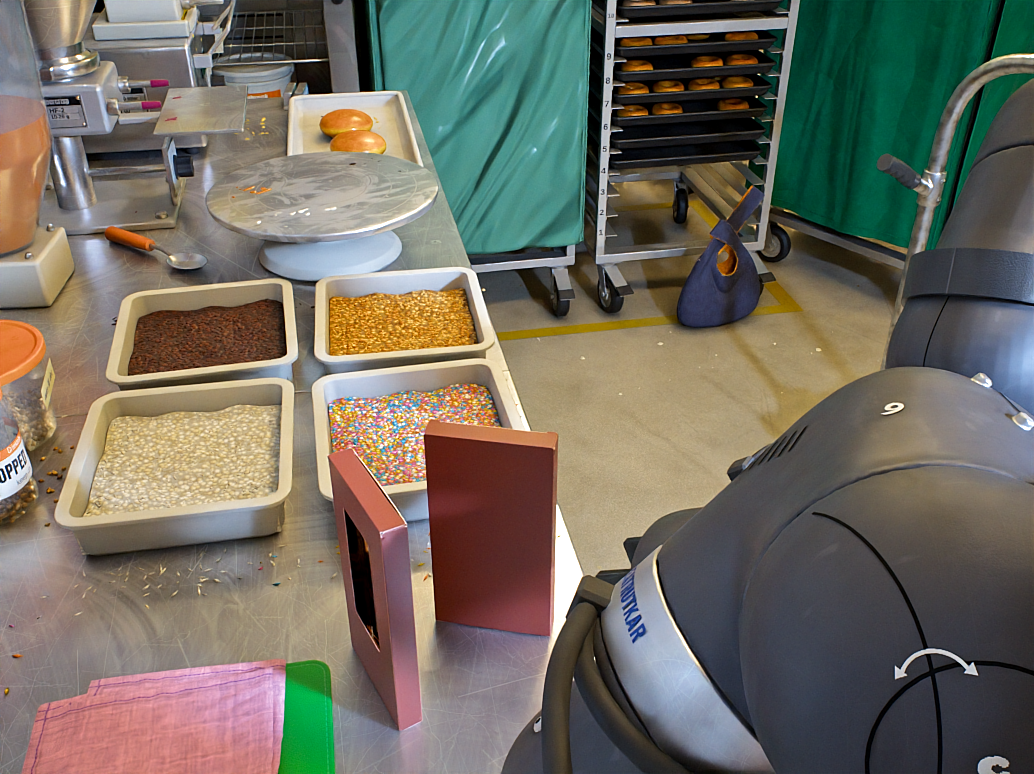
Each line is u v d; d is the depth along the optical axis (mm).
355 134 1483
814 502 198
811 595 175
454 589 681
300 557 759
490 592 677
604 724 224
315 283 1158
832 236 3037
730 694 218
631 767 229
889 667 162
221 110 1294
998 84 2588
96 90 1213
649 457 2386
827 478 203
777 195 3110
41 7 1151
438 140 2614
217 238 1268
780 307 3037
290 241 1079
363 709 638
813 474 209
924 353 423
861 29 2712
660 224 3587
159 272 1184
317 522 794
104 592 729
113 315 1092
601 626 249
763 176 2910
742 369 2730
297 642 686
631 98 2708
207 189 1413
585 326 2940
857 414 220
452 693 648
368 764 603
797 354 2797
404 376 912
